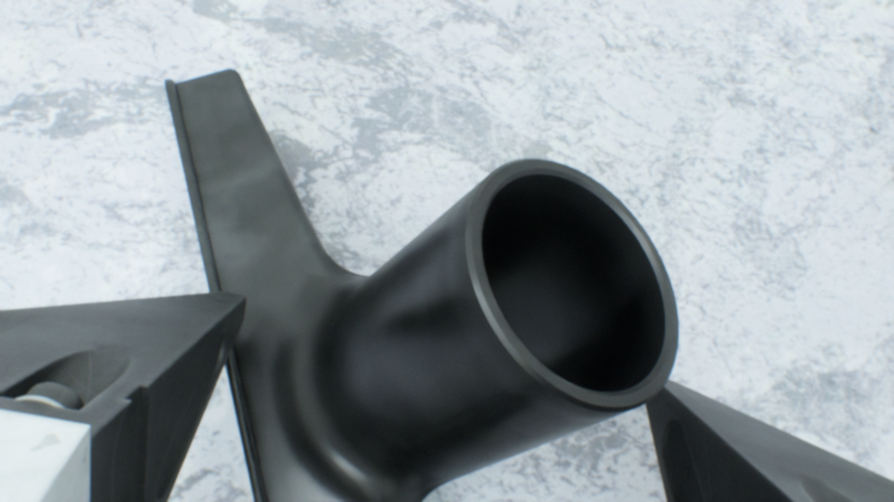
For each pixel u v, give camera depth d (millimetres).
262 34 200
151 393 81
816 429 168
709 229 183
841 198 186
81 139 189
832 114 194
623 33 201
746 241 182
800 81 197
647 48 200
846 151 191
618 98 195
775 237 183
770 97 196
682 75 197
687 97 195
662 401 130
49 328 90
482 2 204
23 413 66
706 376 171
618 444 166
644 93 195
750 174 188
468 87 195
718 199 186
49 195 183
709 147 190
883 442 167
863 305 177
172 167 186
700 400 126
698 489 112
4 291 175
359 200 184
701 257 181
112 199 183
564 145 190
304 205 184
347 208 183
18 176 185
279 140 189
